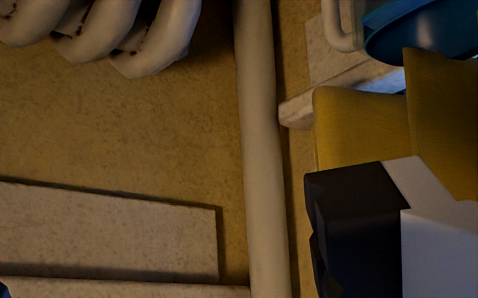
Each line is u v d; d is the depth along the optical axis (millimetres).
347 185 81
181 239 818
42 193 711
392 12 488
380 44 559
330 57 785
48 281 668
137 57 699
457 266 70
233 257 890
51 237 710
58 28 644
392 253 77
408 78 545
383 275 78
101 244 747
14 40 637
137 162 815
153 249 790
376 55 554
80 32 652
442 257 71
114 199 766
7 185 688
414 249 74
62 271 713
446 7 564
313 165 823
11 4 604
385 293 79
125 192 798
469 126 560
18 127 724
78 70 781
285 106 789
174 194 843
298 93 848
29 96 737
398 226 75
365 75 701
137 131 821
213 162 892
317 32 802
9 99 722
